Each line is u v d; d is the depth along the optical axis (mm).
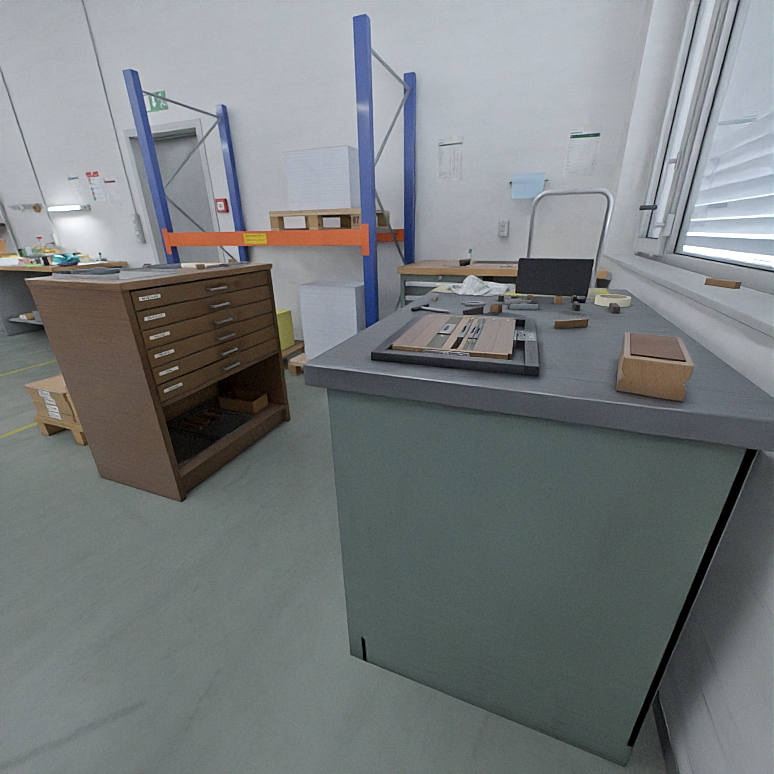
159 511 1642
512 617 797
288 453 2057
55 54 3801
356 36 2005
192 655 1078
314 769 845
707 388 576
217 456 1905
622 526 634
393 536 837
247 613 1195
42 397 2180
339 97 2997
